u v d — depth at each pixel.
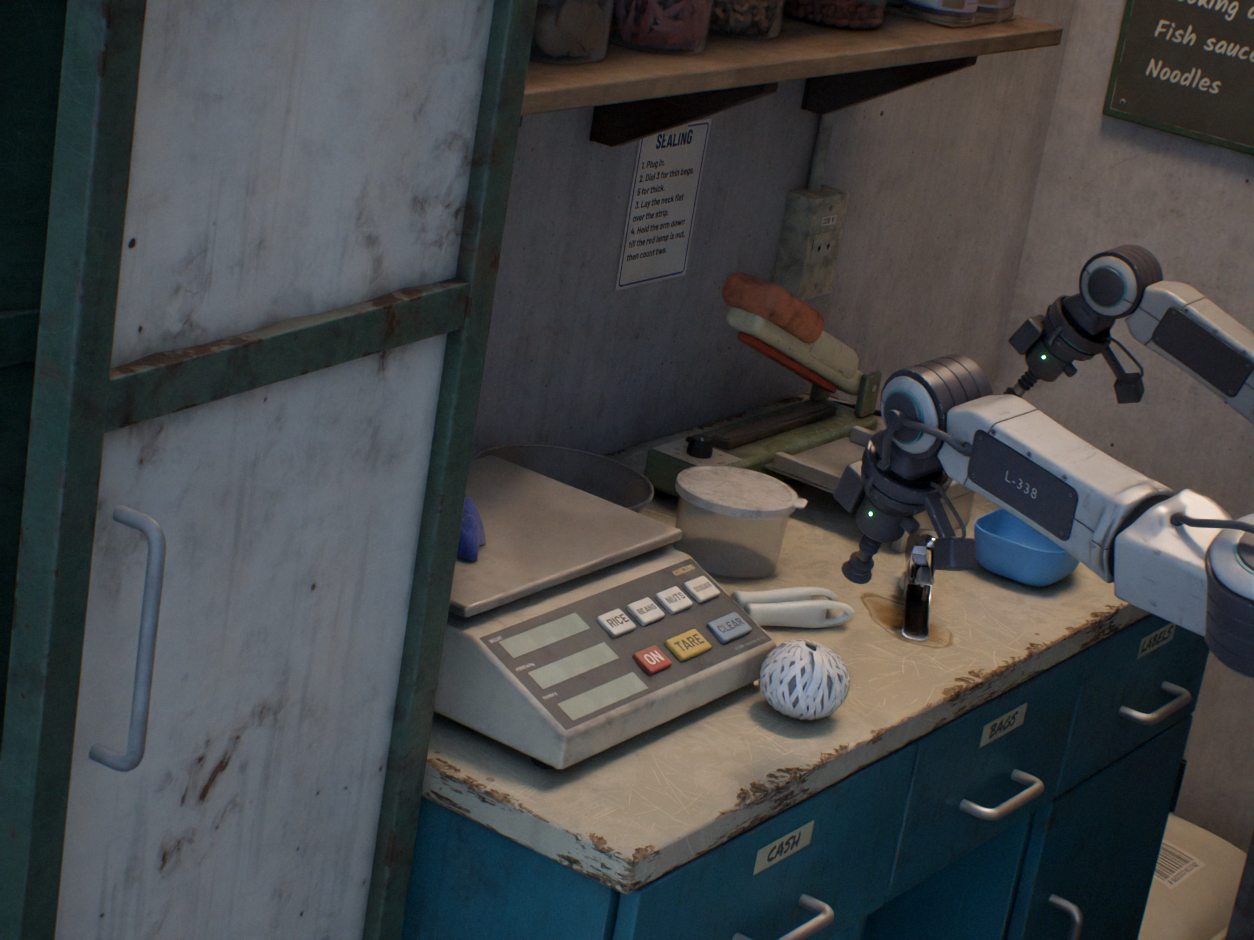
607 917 1.987
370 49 1.634
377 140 1.671
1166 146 3.320
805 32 2.552
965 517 2.739
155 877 1.706
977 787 2.449
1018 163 3.367
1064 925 2.766
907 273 3.216
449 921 2.076
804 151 2.924
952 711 2.341
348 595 1.809
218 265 1.572
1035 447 1.919
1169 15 3.274
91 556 1.529
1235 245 3.293
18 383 1.605
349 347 1.692
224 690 1.714
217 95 1.523
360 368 1.734
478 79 1.750
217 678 1.701
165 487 1.594
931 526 2.679
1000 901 2.671
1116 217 3.376
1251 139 3.244
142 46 1.453
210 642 1.680
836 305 3.096
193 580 1.644
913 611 2.484
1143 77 3.308
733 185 2.826
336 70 1.616
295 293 1.652
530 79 2.142
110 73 1.417
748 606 2.386
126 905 1.691
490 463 2.377
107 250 1.459
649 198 2.698
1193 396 3.362
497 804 2.012
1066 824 2.675
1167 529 1.846
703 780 2.091
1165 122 3.303
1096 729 2.655
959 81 3.167
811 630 2.415
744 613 2.271
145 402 1.530
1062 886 2.723
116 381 1.502
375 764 1.904
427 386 1.811
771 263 2.943
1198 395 3.358
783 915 2.194
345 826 1.898
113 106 1.427
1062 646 2.505
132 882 1.688
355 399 1.740
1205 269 3.321
